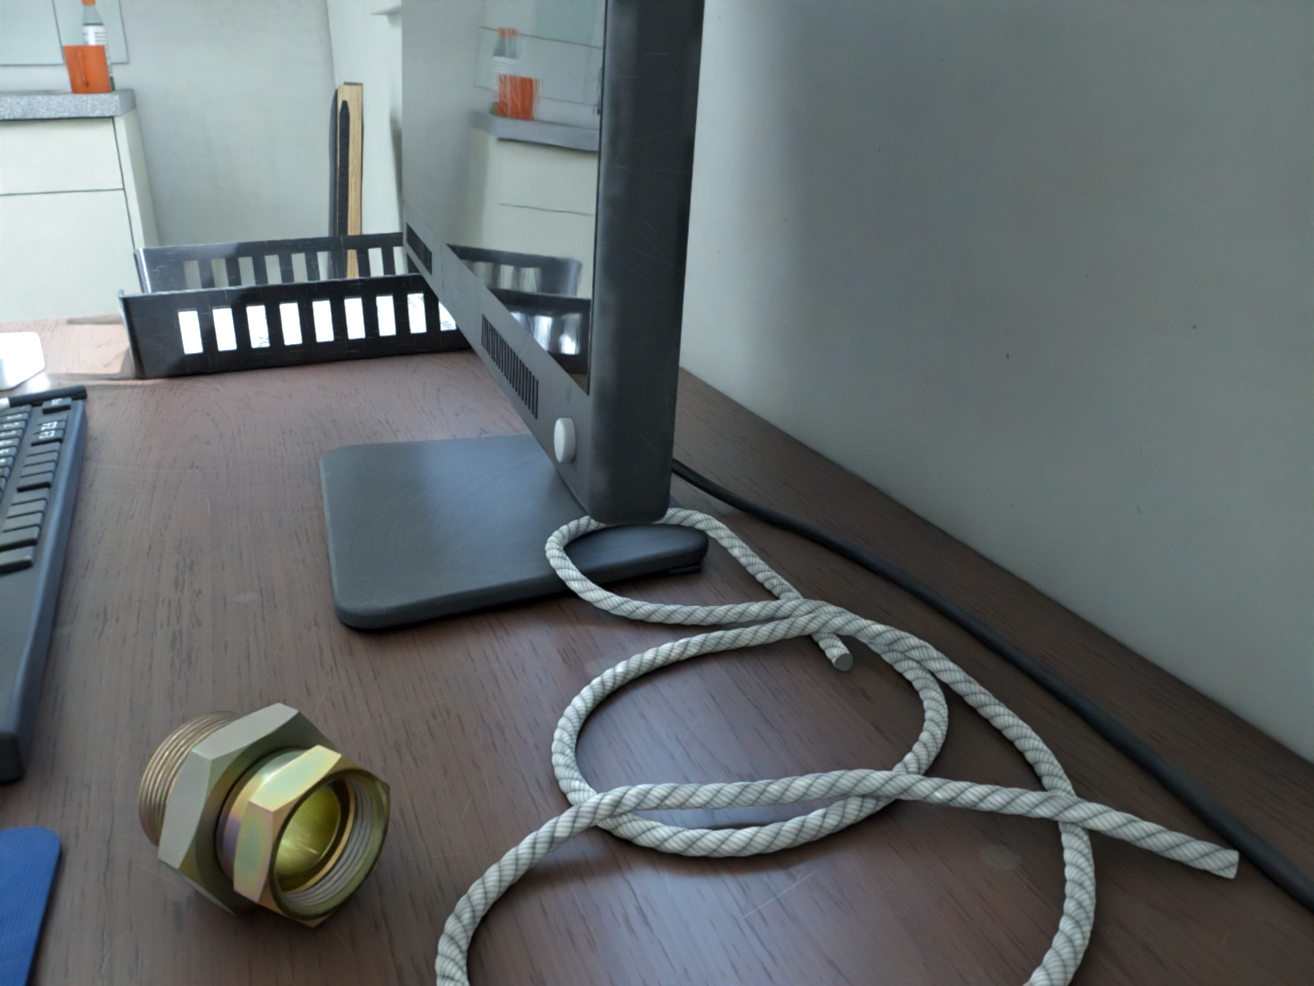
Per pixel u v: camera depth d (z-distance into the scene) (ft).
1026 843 1.158
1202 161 1.328
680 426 2.486
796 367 2.374
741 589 1.721
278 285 2.966
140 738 1.373
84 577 1.812
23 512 1.857
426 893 1.106
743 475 2.188
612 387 1.036
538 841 1.127
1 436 2.267
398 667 1.520
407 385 2.849
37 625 1.519
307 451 2.378
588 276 1.039
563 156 1.116
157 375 2.947
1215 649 1.407
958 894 1.090
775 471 2.205
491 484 2.042
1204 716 1.370
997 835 1.170
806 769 1.285
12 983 0.992
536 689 1.460
